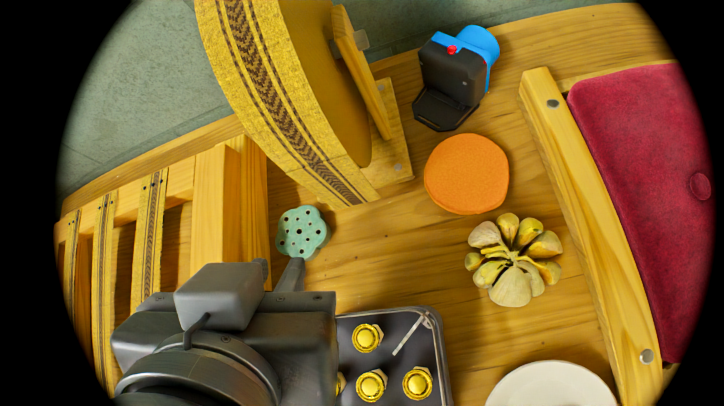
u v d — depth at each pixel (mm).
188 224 406
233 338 121
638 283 209
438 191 302
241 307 126
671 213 202
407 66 387
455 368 270
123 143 469
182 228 407
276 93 160
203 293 121
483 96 338
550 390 240
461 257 299
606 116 239
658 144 217
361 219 339
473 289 287
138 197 341
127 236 436
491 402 237
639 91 235
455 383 266
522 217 295
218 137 441
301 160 203
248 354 115
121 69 333
